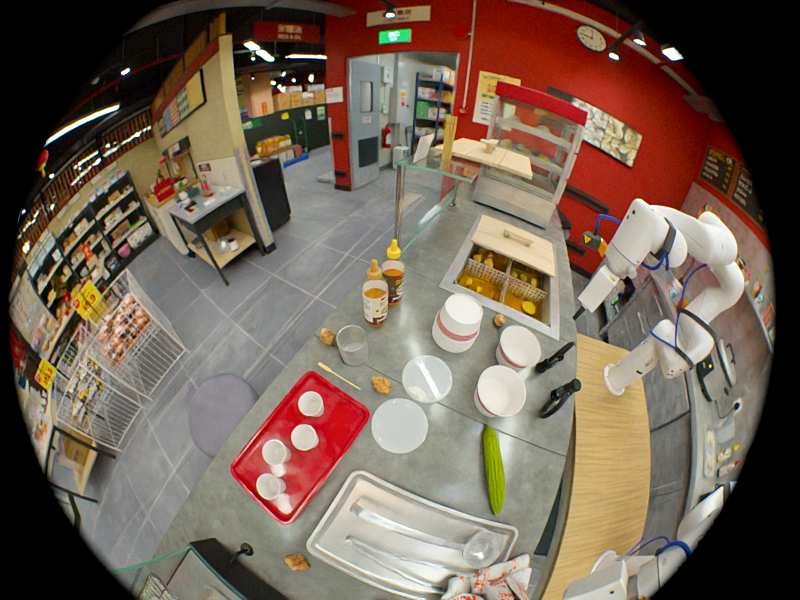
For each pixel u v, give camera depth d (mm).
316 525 291
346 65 1782
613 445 400
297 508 304
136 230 2308
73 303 386
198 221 1394
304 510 308
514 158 575
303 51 3122
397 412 451
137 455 773
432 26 1077
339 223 2643
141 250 2463
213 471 320
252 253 2264
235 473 320
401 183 493
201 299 1811
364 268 2111
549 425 418
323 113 5210
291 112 4326
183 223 1528
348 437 409
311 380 482
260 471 343
